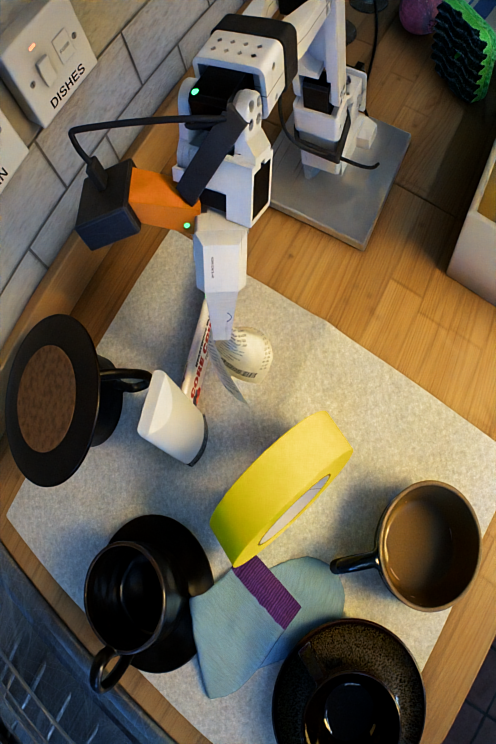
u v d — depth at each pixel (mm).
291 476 318
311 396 469
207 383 495
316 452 329
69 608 451
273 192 540
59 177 472
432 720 362
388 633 372
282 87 271
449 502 388
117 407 474
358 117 527
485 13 600
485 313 466
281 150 558
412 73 582
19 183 426
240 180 265
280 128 587
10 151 364
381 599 402
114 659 428
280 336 496
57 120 433
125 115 518
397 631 390
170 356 512
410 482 429
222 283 300
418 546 405
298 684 382
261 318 506
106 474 483
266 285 520
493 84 556
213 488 460
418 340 471
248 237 543
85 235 280
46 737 415
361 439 449
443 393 450
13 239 450
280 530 407
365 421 454
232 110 242
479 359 453
